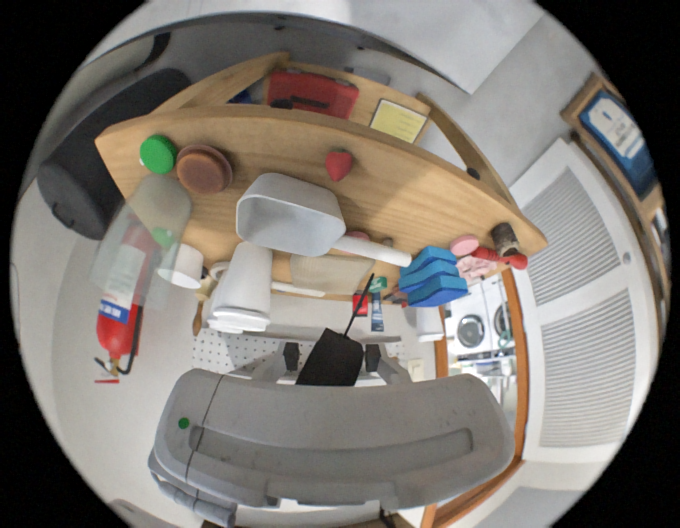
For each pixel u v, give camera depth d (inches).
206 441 2.19
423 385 3.80
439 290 10.77
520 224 8.88
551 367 24.40
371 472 2.11
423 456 2.28
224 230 10.46
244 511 8.86
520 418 27.66
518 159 33.01
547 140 23.66
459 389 3.52
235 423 2.69
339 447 2.54
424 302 12.84
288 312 21.95
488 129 28.75
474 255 11.38
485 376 94.72
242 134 5.25
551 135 21.71
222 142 5.37
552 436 14.71
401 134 27.69
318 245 9.62
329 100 19.01
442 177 6.95
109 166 4.10
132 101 9.23
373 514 12.14
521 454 20.58
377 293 20.06
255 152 6.04
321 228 9.68
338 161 5.79
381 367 5.15
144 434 9.28
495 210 8.24
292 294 21.79
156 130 3.93
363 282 18.05
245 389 3.49
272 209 8.94
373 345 5.62
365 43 12.38
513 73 13.90
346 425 2.97
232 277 10.35
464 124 29.60
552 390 21.56
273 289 20.33
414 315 26.74
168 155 4.79
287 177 6.95
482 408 2.86
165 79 12.96
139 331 13.08
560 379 20.58
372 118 25.46
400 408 3.29
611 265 12.18
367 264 14.07
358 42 14.05
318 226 9.81
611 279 12.05
